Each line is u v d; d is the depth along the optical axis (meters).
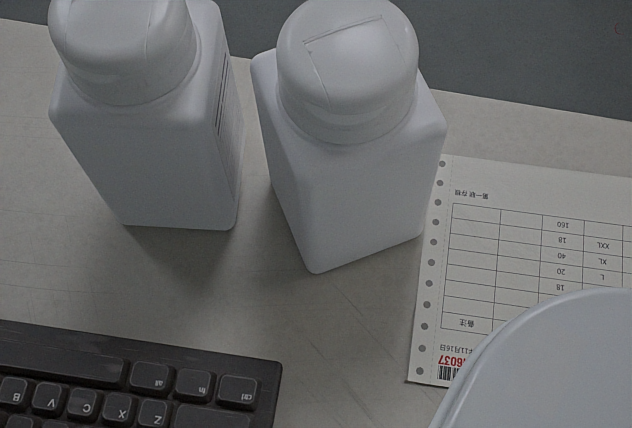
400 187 0.390
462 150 0.493
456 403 0.195
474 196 0.479
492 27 1.483
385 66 0.321
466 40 1.474
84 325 0.457
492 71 1.446
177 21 0.338
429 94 0.361
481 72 1.446
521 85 1.432
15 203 0.488
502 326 0.221
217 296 0.461
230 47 1.485
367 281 0.461
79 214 0.484
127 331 0.454
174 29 0.337
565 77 1.436
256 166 0.493
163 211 0.453
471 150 0.492
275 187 0.468
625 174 0.483
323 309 0.456
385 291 0.459
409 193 0.401
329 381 0.439
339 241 0.425
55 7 0.339
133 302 0.461
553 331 0.200
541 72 1.442
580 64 1.446
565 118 0.499
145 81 0.344
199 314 0.457
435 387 0.436
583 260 0.462
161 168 0.400
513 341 0.200
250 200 0.484
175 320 0.456
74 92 0.366
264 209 0.481
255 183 0.488
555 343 0.199
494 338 0.201
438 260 0.464
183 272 0.467
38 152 0.502
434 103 0.359
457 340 0.445
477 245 0.467
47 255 0.474
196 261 0.470
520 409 0.193
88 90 0.353
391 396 0.435
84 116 0.362
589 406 0.193
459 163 0.487
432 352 0.442
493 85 1.434
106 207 0.485
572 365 0.197
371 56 0.322
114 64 0.331
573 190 0.479
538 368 0.197
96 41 0.330
